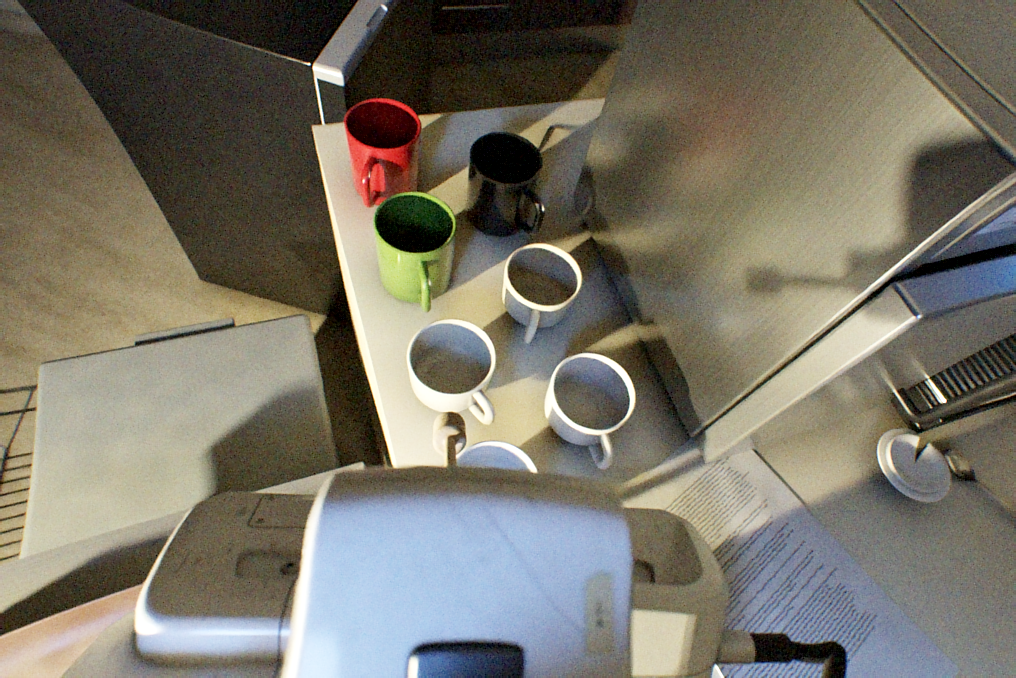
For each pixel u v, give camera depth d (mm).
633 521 239
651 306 607
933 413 535
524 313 603
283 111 987
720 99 445
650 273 595
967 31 323
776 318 439
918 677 530
